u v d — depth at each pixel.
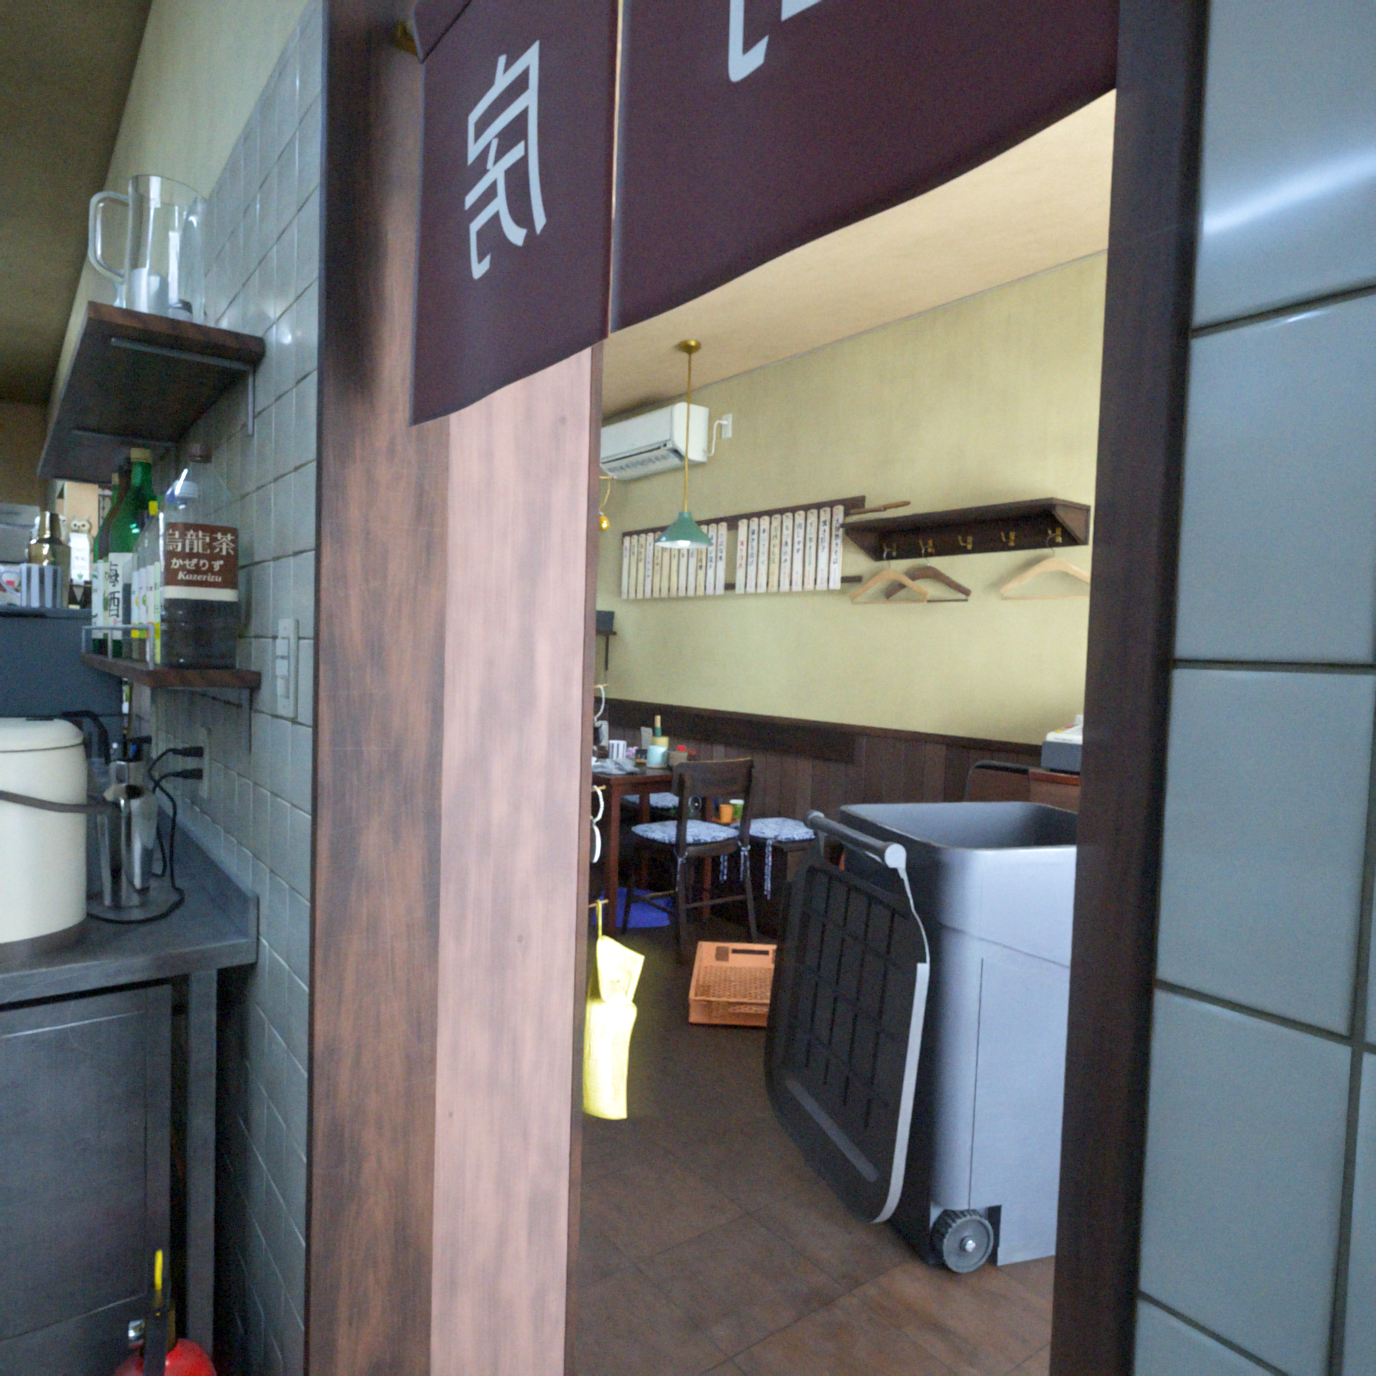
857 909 2.039
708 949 3.680
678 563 5.206
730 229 0.598
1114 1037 0.301
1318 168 0.262
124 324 1.157
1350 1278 0.256
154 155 2.090
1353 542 0.255
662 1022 3.106
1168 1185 0.296
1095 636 0.306
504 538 1.229
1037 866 1.863
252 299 1.318
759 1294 1.800
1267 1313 0.273
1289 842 0.268
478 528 1.206
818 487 4.327
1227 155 0.281
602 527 1.328
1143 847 0.294
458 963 1.224
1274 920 0.271
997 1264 1.909
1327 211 0.260
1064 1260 0.316
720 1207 2.079
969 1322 1.742
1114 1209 0.301
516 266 0.837
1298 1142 0.266
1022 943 1.864
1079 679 3.293
